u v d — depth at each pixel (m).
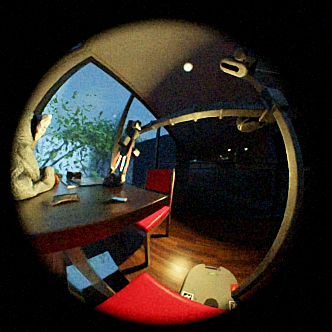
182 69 0.551
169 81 0.819
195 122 1.978
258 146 1.938
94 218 0.062
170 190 0.727
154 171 0.877
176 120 0.286
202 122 1.909
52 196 0.050
